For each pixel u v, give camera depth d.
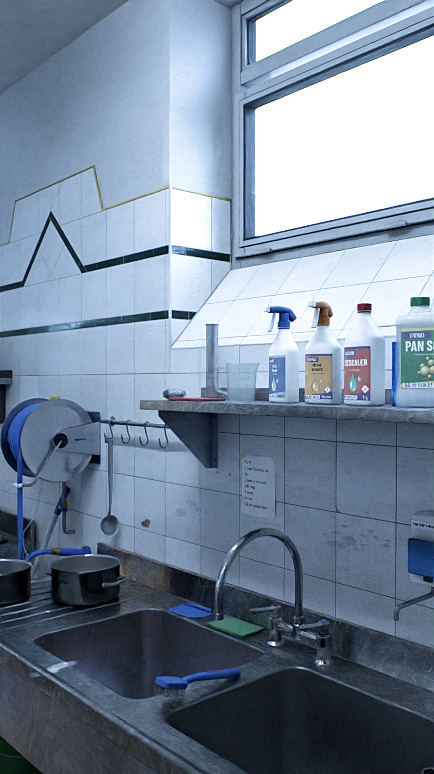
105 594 2.374
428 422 1.463
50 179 3.259
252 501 2.233
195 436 2.329
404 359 1.581
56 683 1.740
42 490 3.315
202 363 2.421
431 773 1.491
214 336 2.244
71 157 3.111
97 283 2.935
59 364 3.183
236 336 2.331
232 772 1.348
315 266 2.362
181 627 2.250
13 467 2.864
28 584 2.429
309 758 1.834
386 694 1.688
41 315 3.313
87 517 3.005
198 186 2.654
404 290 1.953
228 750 1.721
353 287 2.122
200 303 2.654
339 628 1.922
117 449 2.826
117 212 2.818
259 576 2.215
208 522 2.401
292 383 1.910
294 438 2.101
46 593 2.505
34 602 2.401
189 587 2.417
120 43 2.813
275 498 2.160
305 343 2.065
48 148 3.274
